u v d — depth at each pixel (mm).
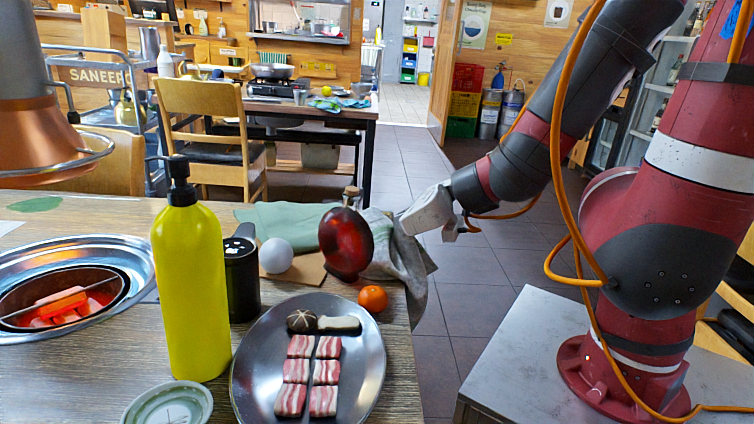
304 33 5100
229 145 2584
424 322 1840
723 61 359
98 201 1027
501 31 5023
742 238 406
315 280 786
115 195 1175
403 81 9218
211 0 4762
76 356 580
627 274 448
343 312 701
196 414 502
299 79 2637
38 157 598
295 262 837
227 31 4887
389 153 4202
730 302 1209
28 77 586
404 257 877
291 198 2968
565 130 544
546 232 2795
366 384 570
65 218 936
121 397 526
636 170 572
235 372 555
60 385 535
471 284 2147
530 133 566
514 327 853
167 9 3393
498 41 5064
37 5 3744
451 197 844
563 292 2149
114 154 1161
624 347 656
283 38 4787
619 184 544
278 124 2552
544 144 561
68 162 598
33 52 588
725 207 383
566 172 4097
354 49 5034
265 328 647
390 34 8818
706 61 372
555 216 3059
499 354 778
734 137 362
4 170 552
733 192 379
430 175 3679
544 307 925
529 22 4996
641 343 641
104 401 519
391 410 541
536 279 2242
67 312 777
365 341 646
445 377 1559
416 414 538
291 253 784
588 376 717
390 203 3031
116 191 1173
